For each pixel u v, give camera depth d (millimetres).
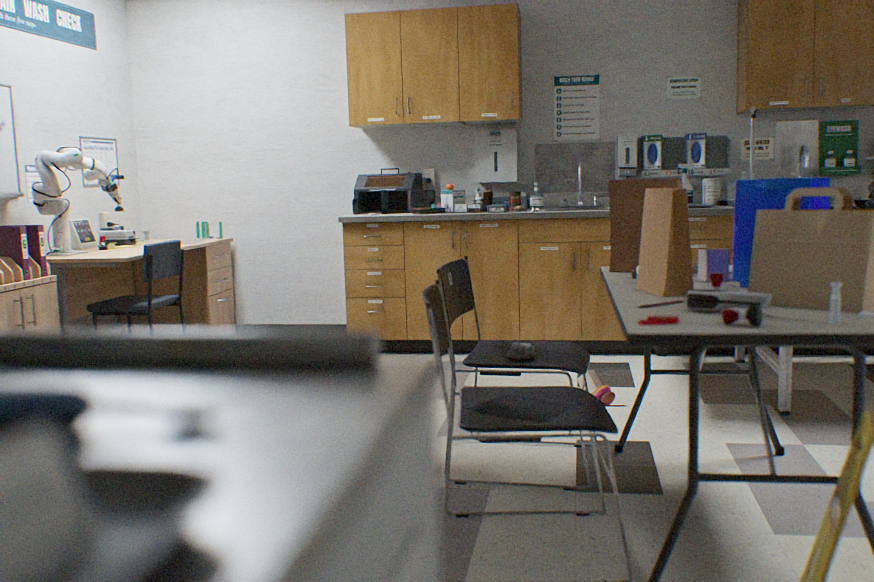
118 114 5976
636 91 5580
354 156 5947
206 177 6147
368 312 5422
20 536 368
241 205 6131
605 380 4643
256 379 749
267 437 578
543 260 5231
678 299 2559
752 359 2412
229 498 468
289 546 405
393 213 5609
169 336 826
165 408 661
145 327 5878
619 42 5558
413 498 695
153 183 6220
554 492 3031
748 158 5518
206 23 5997
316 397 681
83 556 392
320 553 440
